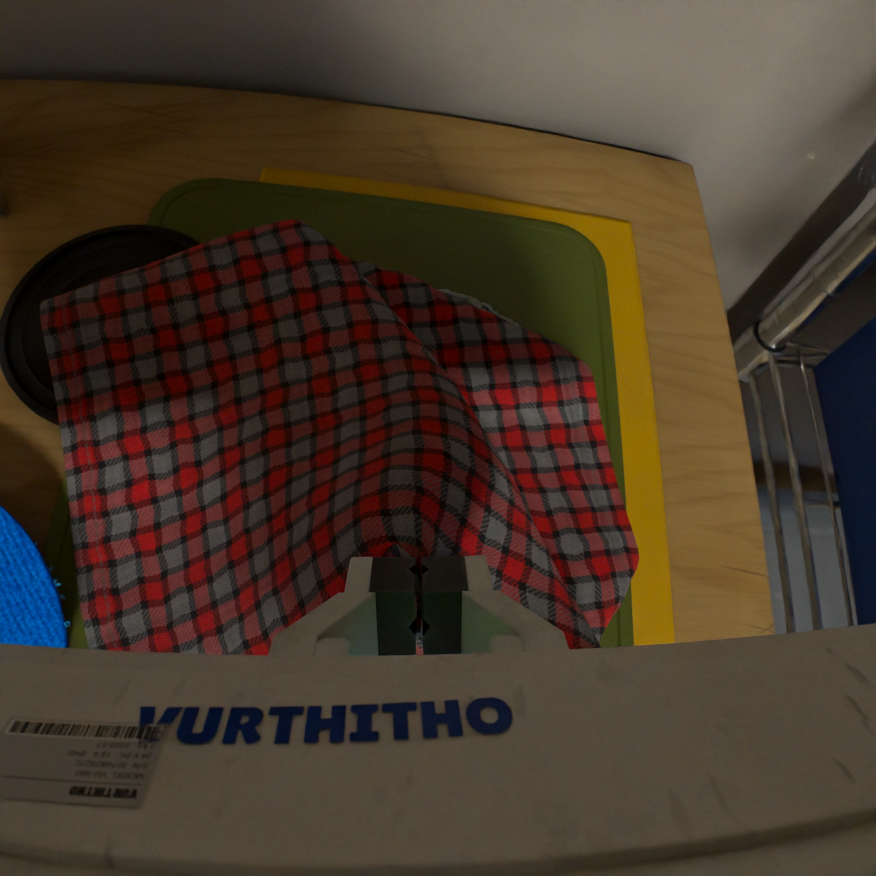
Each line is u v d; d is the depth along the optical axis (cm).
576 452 24.1
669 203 31.9
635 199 31.5
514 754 7.6
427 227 28.0
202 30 28.3
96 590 19.3
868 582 36.0
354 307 22.9
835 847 6.2
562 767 7.4
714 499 25.0
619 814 6.7
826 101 30.2
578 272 28.4
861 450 38.2
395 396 20.5
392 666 9.2
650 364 27.2
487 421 23.9
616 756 7.5
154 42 28.7
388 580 13.2
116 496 20.6
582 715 8.2
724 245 41.4
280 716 8.0
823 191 36.1
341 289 23.0
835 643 9.5
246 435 21.3
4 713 7.6
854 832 6.4
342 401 21.2
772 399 60.6
